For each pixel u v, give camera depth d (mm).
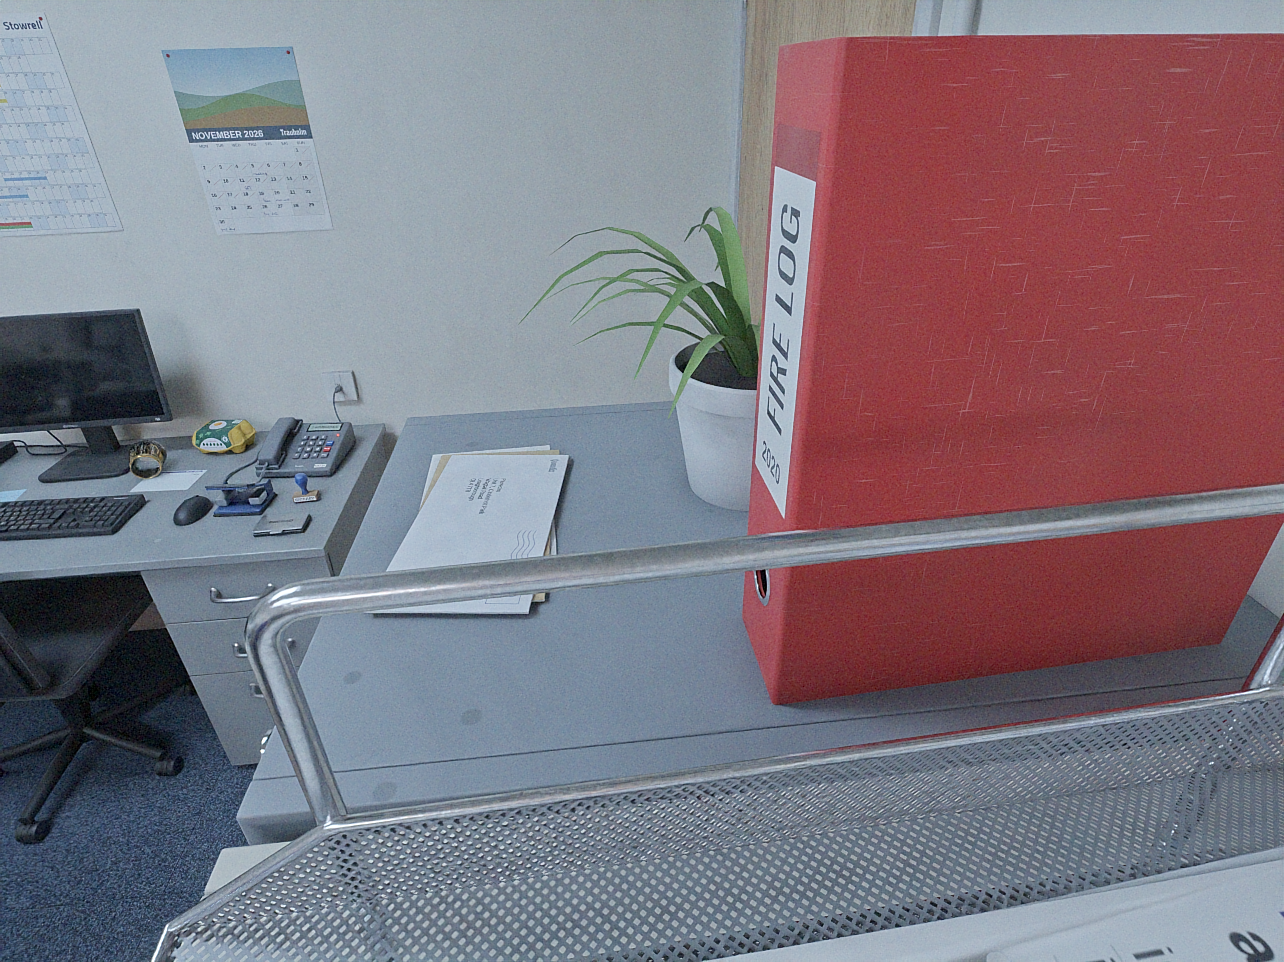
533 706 398
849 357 295
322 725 389
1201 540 381
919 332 294
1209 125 269
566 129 1824
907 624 379
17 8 1578
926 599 372
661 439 686
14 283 1860
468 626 457
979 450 329
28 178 1743
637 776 184
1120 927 175
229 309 1954
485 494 591
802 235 287
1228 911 178
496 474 620
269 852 325
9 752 1880
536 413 746
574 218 1935
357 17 1657
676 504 582
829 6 1141
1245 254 299
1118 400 327
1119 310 303
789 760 187
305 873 183
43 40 1610
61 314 1746
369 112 1757
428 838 183
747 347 506
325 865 182
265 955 181
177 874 1674
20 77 1640
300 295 1957
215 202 1817
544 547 522
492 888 196
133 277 1886
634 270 476
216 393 2068
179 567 1557
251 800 349
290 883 184
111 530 1625
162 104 1700
